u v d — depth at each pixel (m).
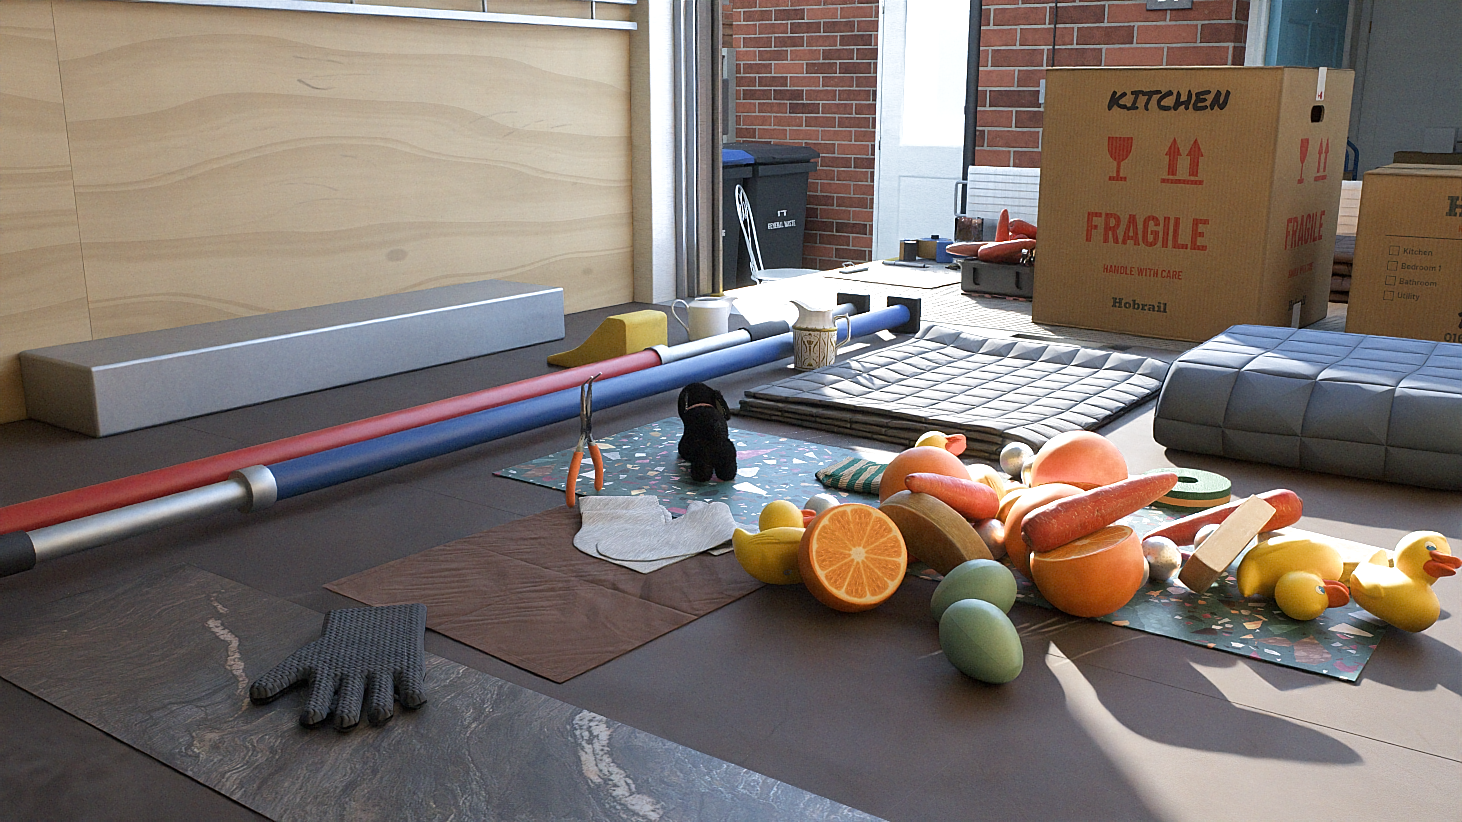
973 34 5.043
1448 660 1.101
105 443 1.757
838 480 1.557
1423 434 1.544
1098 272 2.576
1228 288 2.422
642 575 1.283
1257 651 1.112
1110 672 1.076
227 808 0.869
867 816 0.859
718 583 1.263
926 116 7.188
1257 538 1.327
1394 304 2.288
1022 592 1.241
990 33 4.975
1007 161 5.038
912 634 1.150
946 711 1.008
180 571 1.290
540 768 0.919
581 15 2.676
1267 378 1.675
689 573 1.289
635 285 2.936
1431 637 1.148
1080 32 4.773
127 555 1.337
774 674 1.071
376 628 1.116
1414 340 1.886
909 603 1.219
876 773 0.916
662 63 2.820
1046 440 1.707
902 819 0.859
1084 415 1.857
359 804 0.872
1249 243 2.382
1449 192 2.205
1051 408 1.881
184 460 1.678
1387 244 2.274
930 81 7.132
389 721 0.981
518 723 0.983
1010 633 1.040
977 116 5.073
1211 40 4.512
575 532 1.406
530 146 2.615
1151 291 2.516
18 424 1.854
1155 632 1.150
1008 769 0.922
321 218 2.241
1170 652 1.115
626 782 0.900
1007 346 2.254
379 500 1.518
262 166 2.134
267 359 1.971
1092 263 2.580
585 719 0.990
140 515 1.326
